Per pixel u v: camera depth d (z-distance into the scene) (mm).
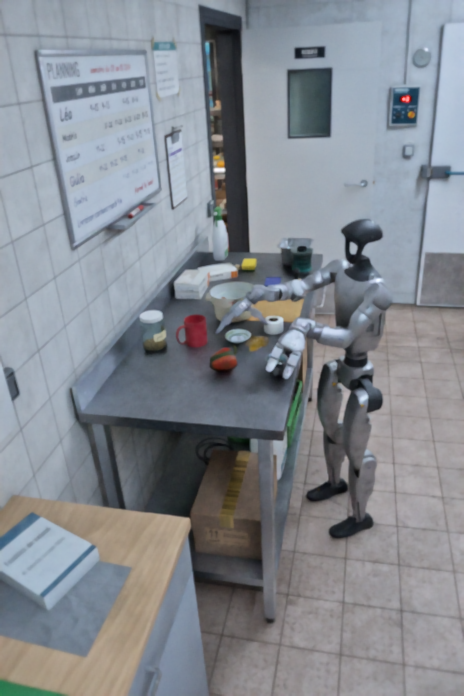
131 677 967
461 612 1983
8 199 1312
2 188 1287
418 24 3539
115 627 1045
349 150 3728
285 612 2030
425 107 3759
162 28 2223
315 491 2548
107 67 1759
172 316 2272
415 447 2835
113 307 1926
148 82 2089
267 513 1731
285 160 3828
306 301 2336
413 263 4284
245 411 1635
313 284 2084
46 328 1510
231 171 3979
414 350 3747
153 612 1072
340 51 3457
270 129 3748
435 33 3542
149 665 1083
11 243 1334
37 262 1449
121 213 1919
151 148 2170
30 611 1083
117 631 1037
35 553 1165
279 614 2023
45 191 1466
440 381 3382
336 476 2519
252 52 3542
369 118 3613
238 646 1918
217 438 2608
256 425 1570
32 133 1391
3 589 1133
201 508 1931
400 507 2468
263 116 3716
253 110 3708
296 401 2622
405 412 3114
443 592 2063
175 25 2370
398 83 3727
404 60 3654
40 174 1438
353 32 3395
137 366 1913
